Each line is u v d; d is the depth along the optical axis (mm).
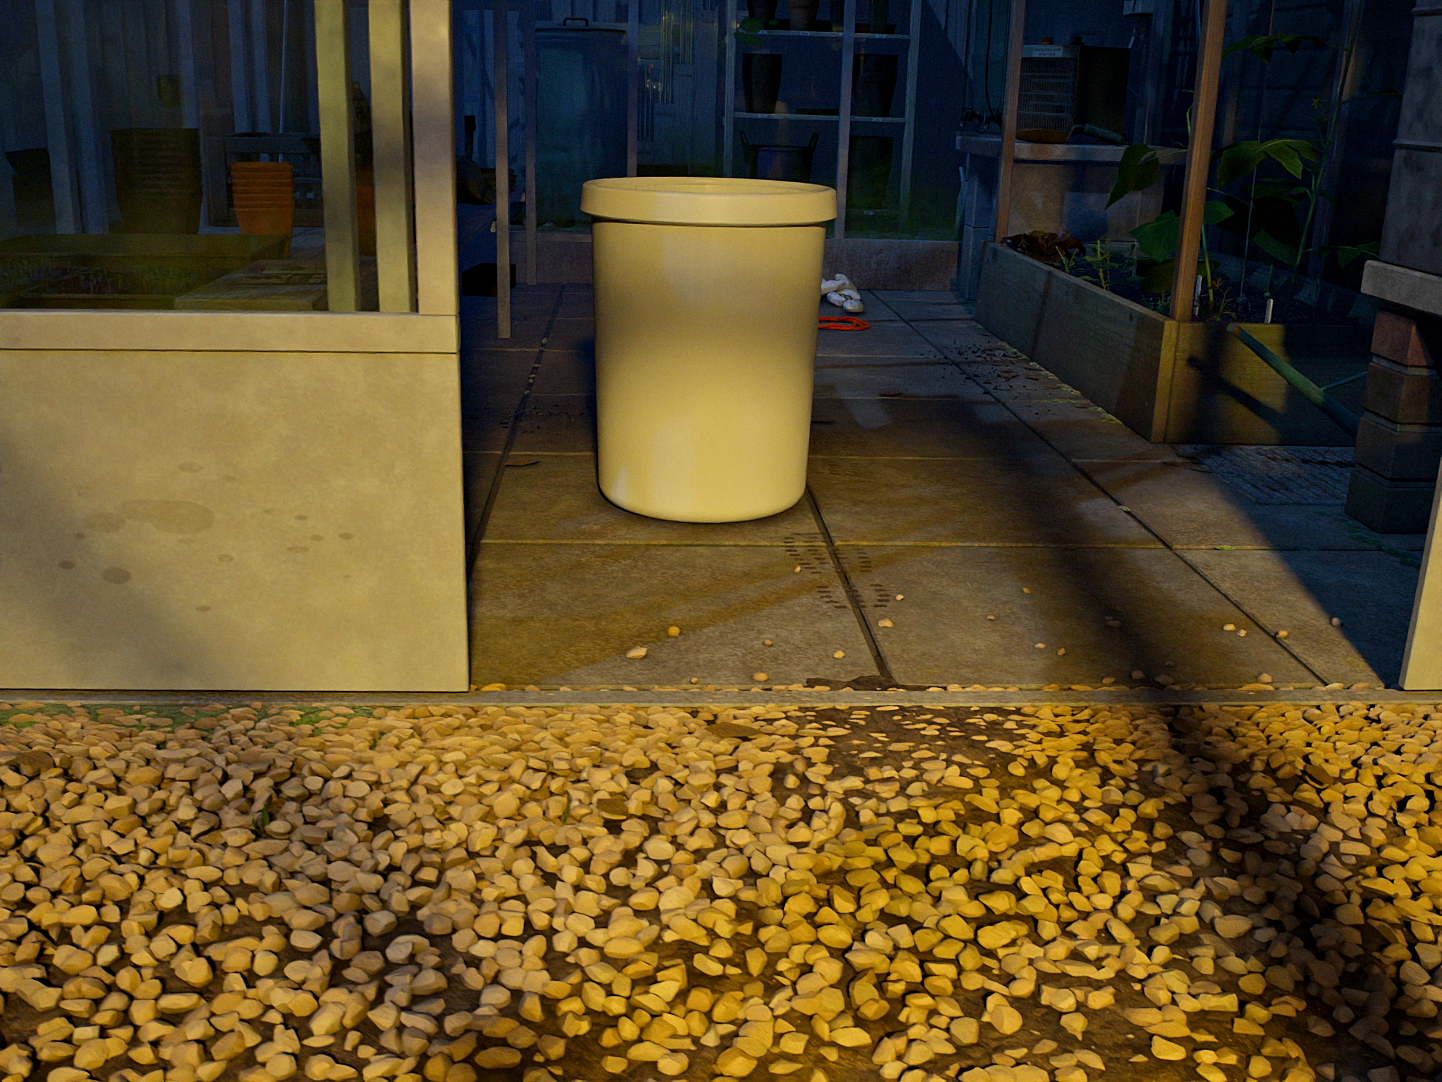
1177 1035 863
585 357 2979
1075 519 1928
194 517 1231
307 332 1182
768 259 1746
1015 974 927
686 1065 824
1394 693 1369
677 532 1822
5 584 1240
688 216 1697
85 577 1242
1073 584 1669
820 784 1175
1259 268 3199
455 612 1273
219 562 1245
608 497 1914
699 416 1794
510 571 1665
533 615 1528
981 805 1146
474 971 903
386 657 1283
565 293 3903
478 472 2076
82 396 1191
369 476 1229
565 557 1720
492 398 2565
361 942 945
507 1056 823
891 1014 887
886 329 3445
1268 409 2366
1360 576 1729
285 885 1001
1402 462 1872
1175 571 1726
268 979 891
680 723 1284
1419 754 1264
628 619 1524
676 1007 885
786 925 976
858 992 896
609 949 939
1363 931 986
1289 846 1095
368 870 1023
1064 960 938
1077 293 2767
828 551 1775
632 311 1780
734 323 1757
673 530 1830
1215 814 1136
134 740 1211
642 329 1778
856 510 1938
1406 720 1327
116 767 1161
